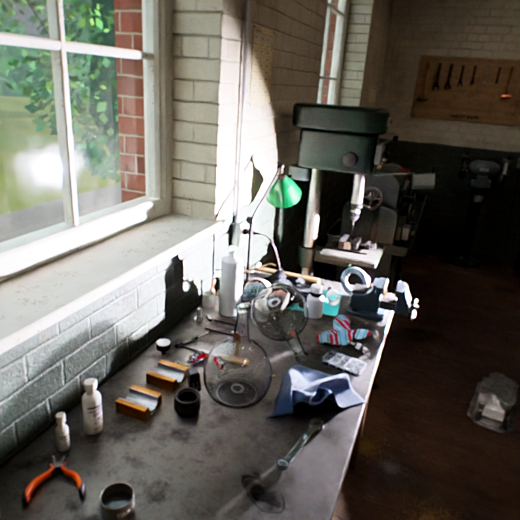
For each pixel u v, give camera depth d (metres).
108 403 1.271
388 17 4.860
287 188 2.184
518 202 5.136
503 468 2.383
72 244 1.443
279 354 1.555
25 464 1.058
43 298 1.163
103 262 1.406
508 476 2.335
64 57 1.305
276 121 2.334
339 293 2.040
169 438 1.163
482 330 3.773
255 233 2.040
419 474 2.310
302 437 1.183
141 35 1.767
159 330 1.635
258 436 1.190
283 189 2.182
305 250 2.574
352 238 2.985
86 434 1.158
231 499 1.006
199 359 1.468
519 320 3.984
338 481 1.071
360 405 1.332
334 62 4.184
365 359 1.560
